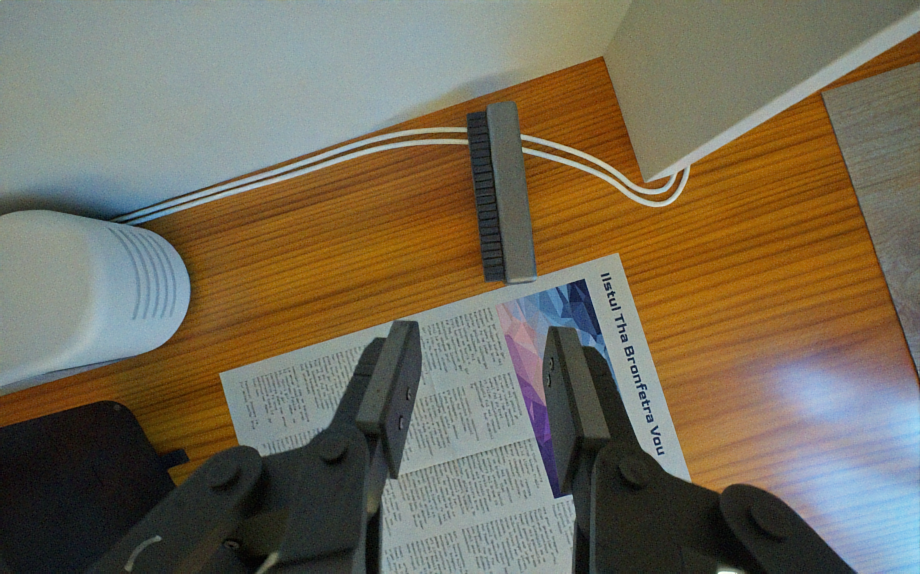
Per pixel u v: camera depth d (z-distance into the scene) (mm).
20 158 173
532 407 236
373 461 69
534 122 239
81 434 209
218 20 134
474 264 240
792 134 230
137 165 205
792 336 228
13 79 133
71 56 131
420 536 239
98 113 160
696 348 231
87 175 200
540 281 237
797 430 227
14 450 178
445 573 237
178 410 250
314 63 169
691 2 156
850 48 106
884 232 225
